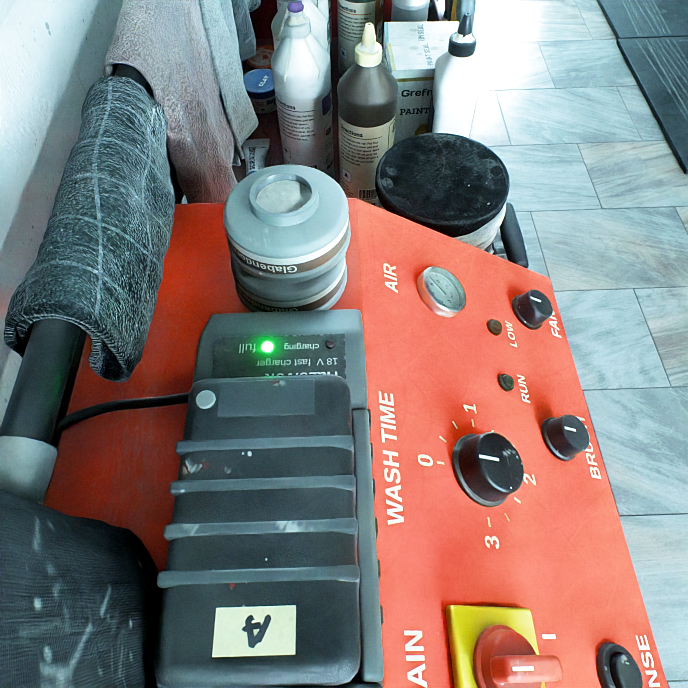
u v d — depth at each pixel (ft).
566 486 1.442
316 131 2.648
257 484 0.755
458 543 1.177
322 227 1.174
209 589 0.687
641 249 5.880
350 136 2.477
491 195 1.959
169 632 0.664
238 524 0.727
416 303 1.492
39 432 0.817
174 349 1.322
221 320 1.115
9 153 1.173
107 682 0.659
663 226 6.049
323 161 2.821
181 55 1.466
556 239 5.977
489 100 7.291
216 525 0.727
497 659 0.990
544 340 1.721
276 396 0.826
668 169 6.526
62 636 0.594
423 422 1.294
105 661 0.677
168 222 1.225
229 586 0.689
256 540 0.718
